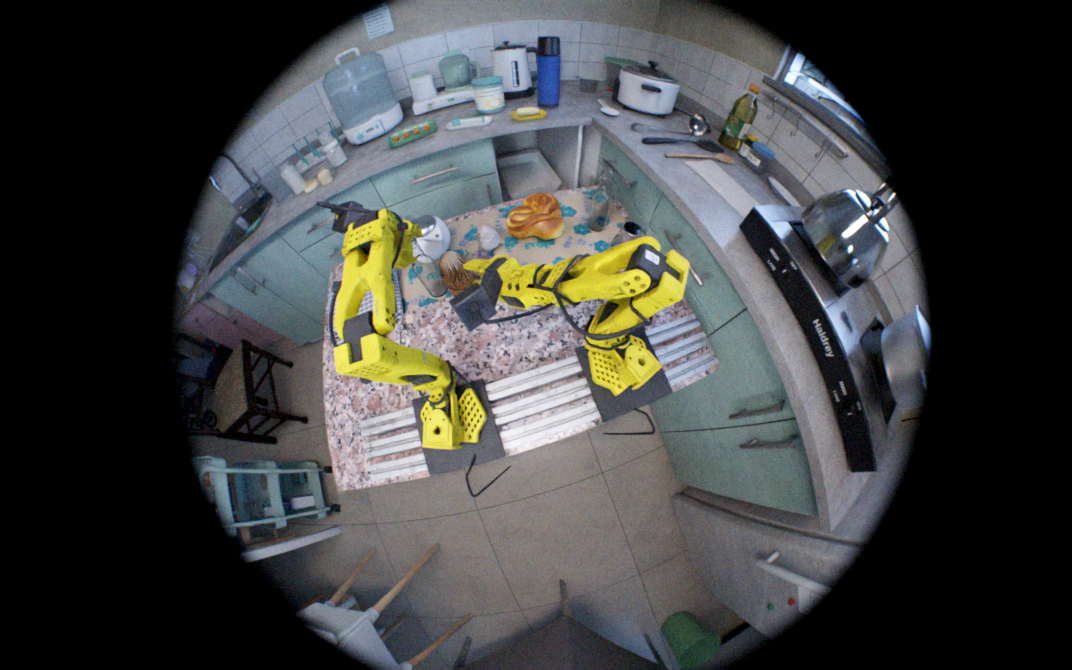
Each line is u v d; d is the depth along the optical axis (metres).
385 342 0.184
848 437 0.241
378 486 0.969
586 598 0.787
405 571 0.800
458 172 0.718
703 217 0.441
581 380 0.420
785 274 0.337
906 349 0.148
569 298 0.279
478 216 0.603
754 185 0.526
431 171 0.673
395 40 0.429
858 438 0.218
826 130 0.300
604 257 0.249
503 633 0.688
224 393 0.621
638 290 0.211
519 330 0.485
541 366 0.459
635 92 0.588
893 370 0.173
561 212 0.609
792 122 0.393
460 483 1.008
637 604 0.757
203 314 0.606
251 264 0.552
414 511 0.938
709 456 0.671
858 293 0.299
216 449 0.843
